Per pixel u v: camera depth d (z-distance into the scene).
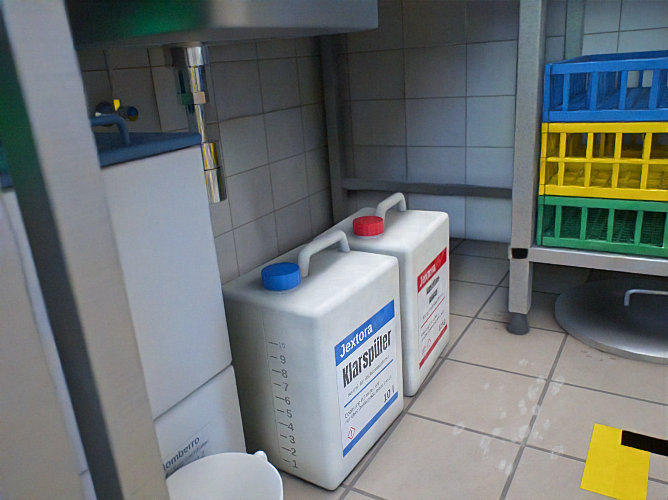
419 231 0.983
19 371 0.339
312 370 0.738
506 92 1.619
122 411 0.406
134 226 0.601
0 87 0.331
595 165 1.184
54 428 0.364
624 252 1.053
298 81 1.785
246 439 0.869
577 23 1.387
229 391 0.771
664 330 1.114
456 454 0.860
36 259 0.372
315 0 0.767
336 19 0.819
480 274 1.534
